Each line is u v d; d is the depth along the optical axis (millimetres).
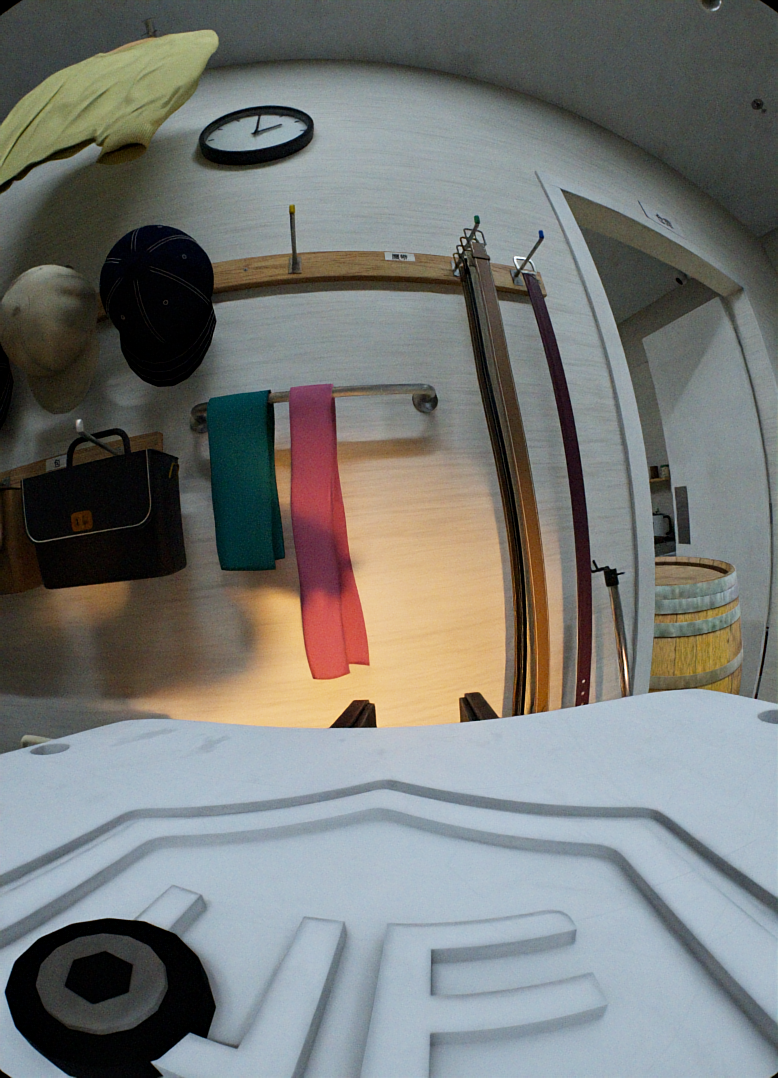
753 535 1015
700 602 753
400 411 537
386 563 540
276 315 494
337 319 513
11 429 402
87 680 449
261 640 509
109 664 459
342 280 506
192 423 474
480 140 552
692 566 1093
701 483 1274
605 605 625
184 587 484
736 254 806
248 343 488
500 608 579
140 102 171
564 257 595
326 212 497
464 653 569
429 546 552
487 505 568
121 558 365
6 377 345
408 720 556
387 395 532
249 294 483
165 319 356
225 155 418
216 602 494
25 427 410
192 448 480
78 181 364
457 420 555
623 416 610
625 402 611
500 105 563
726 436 1084
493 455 518
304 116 436
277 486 507
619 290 1941
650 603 638
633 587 639
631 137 659
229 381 486
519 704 517
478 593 570
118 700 462
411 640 552
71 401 398
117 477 344
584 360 603
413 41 393
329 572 457
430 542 552
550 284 587
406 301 532
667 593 804
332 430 489
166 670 480
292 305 498
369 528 534
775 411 837
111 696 459
